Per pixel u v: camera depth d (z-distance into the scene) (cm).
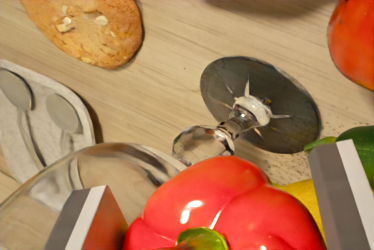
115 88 49.3
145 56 45.3
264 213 14.4
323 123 40.3
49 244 13.9
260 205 14.5
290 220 14.5
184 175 15.5
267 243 14.1
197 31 41.2
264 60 39.7
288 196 15.1
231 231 14.5
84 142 55.7
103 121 52.8
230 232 14.5
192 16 40.6
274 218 14.4
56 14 45.8
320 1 35.0
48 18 46.5
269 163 45.3
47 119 56.6
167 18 41.9
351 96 37.8
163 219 15.0
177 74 44.7
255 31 38.7
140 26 43.0
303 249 14.5
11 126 59.9
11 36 52.4
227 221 14.6
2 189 67.0
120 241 15.8
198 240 14.3
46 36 48.0
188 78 44.3
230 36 40.0
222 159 16.2
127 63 46.7
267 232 14.3
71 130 54.5
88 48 46.3
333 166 14.2
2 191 66.8
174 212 14.9
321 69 37.8
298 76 39.1
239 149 46.1
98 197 15.5
